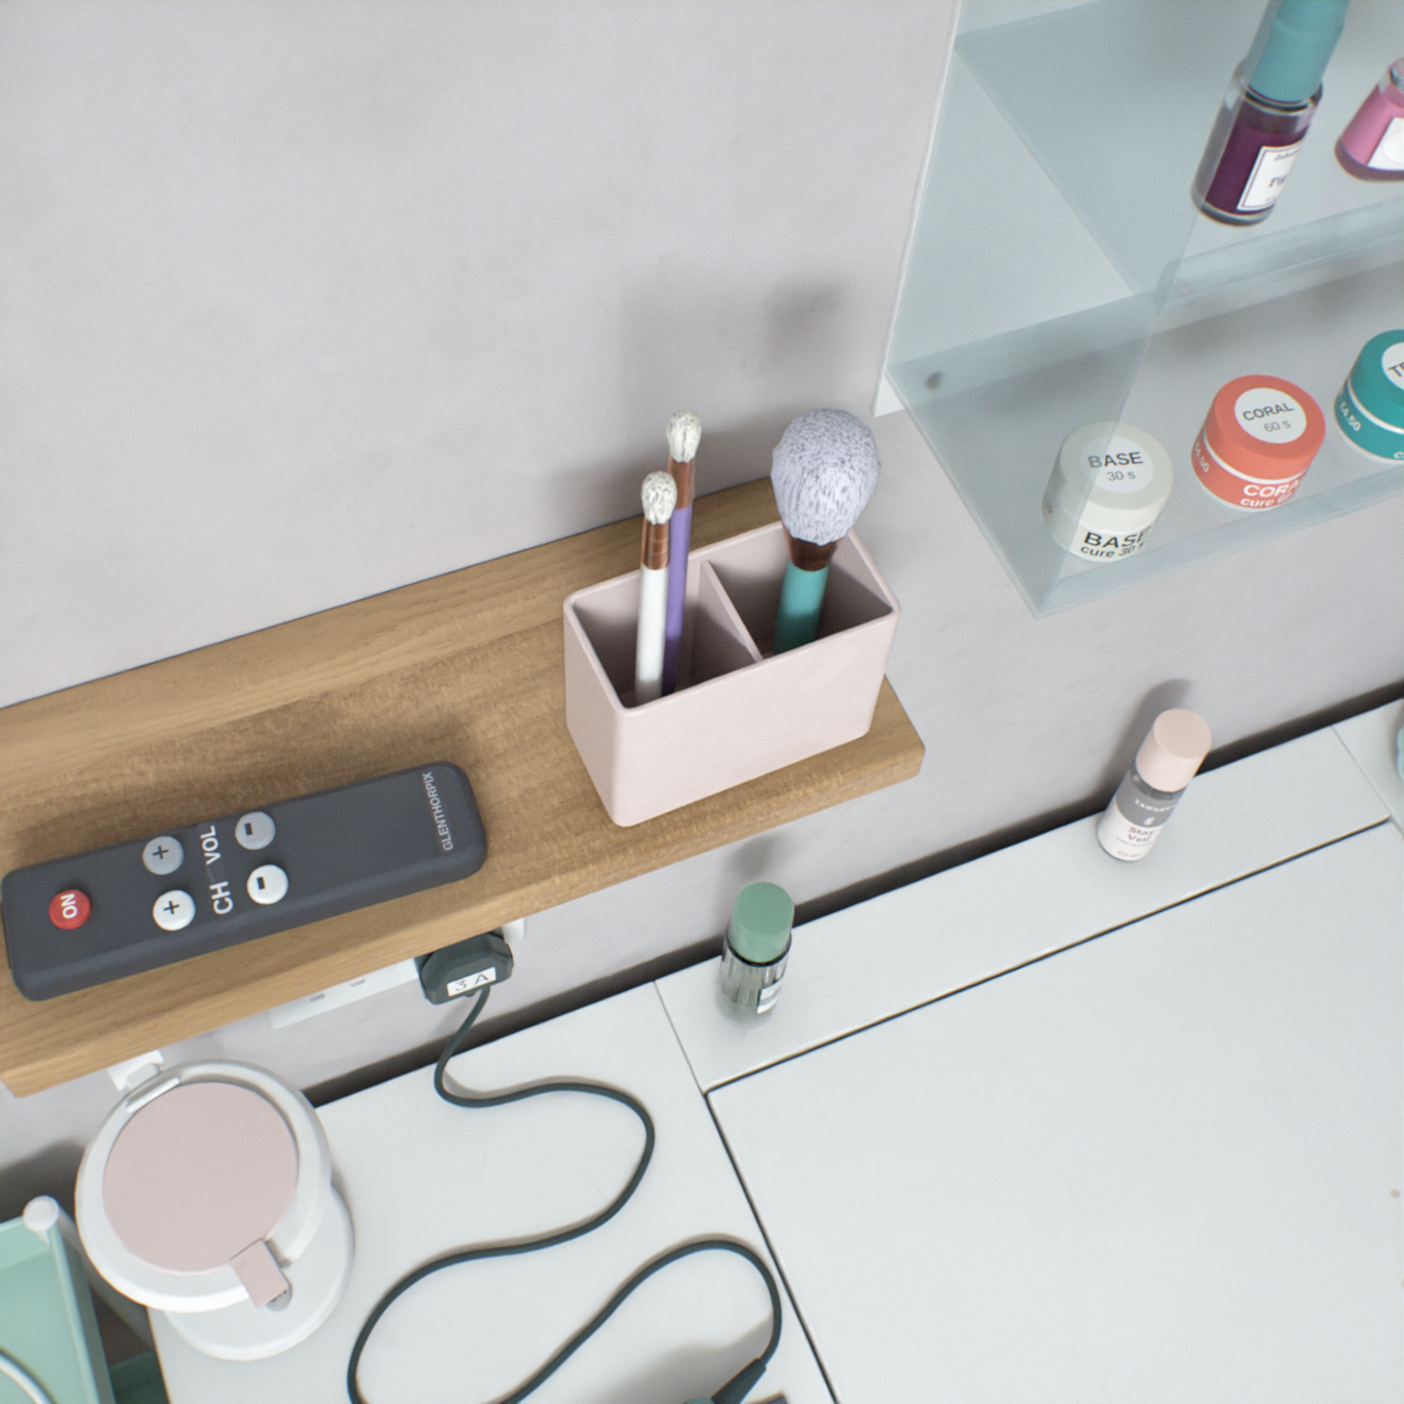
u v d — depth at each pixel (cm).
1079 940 108.7
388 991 96.0
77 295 49.2
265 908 57.0
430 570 66.3
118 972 56.4
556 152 52.0
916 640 87.4
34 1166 95.9
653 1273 95.8
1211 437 62.5
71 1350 91.4
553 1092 101.3
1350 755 116.7
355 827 58.7
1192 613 98.5
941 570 82.6
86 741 61.9
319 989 59.3
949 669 91.7
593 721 58.2
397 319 54.9
